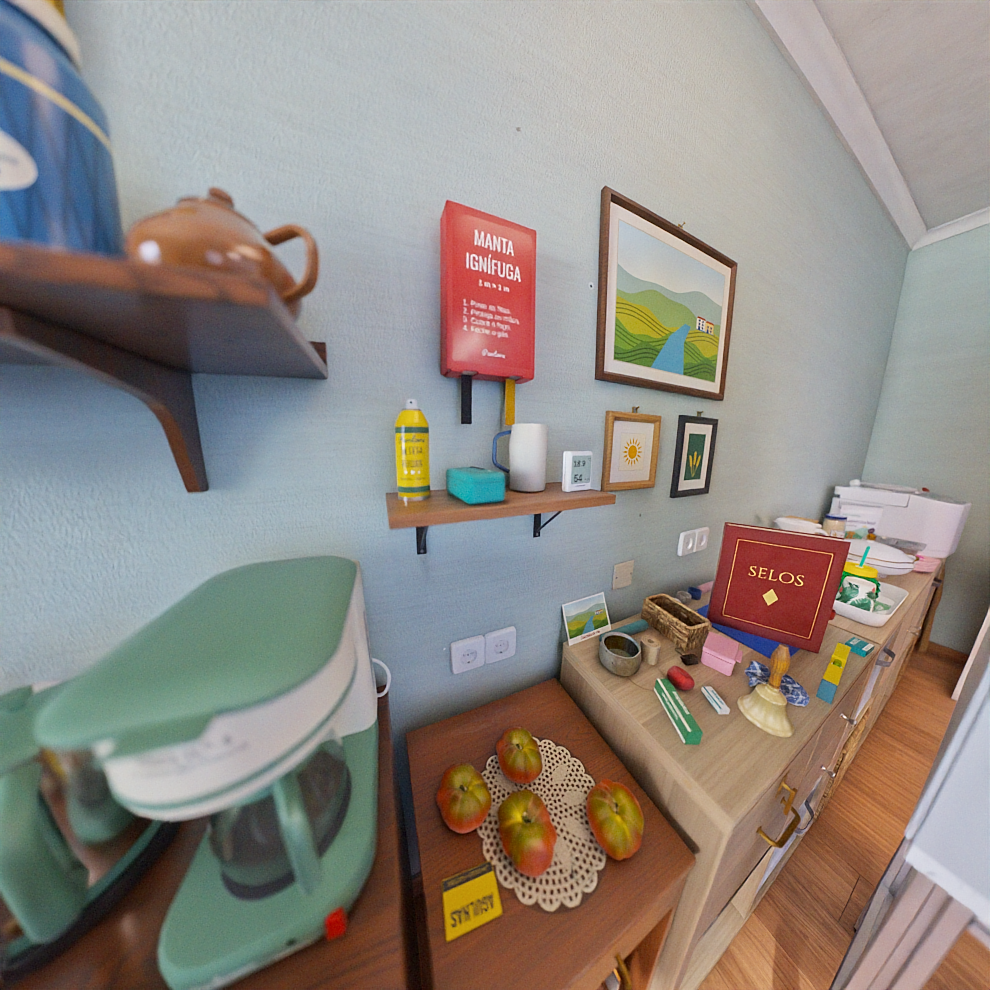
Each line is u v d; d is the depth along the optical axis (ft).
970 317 4.135
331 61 1.094
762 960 1.788
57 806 0.672
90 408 0.994
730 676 1.784
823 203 3.004
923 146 3.083
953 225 4.124
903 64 2.393
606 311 1.877
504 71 1.383
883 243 4.012
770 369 3.035
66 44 0.585
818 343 3.494
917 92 2.588
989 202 3.731
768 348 2.946
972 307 4.109
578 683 2.031
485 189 1.462
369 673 1.255
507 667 2.127
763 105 2.288
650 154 1.866
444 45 1.250
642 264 1.969
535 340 1.750
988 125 2.808
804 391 3.524
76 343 0.647
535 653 2.221
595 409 2.038
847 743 2.358
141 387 0.848
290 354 0.920
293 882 0.747
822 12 2.122
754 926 1.941
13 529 0.952
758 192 2.450
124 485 1.075
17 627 0.995
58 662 1.064
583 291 1.831
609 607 2.500
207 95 0.965
